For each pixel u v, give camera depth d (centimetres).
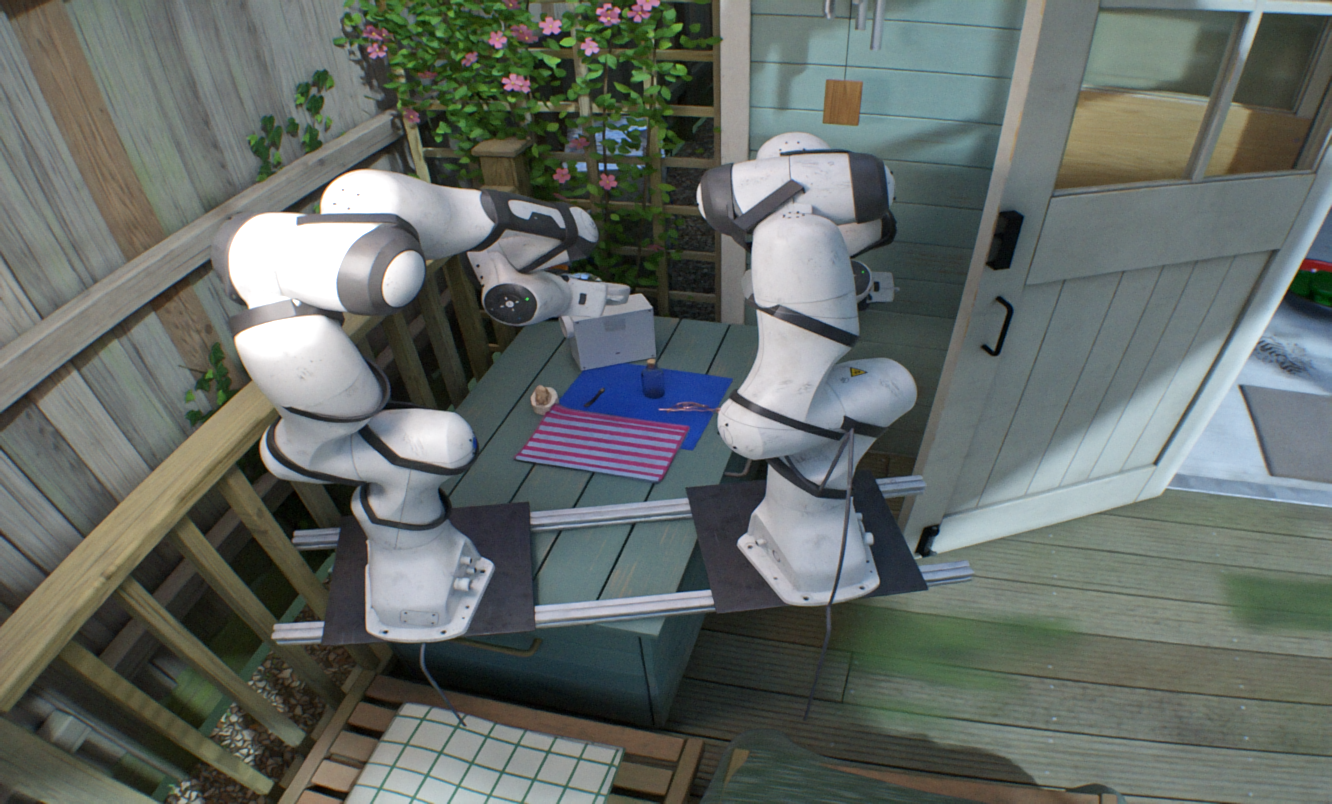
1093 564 190.3
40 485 118.2
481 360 184.0
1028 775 147.6
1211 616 174.9
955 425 155.7
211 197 141.4
